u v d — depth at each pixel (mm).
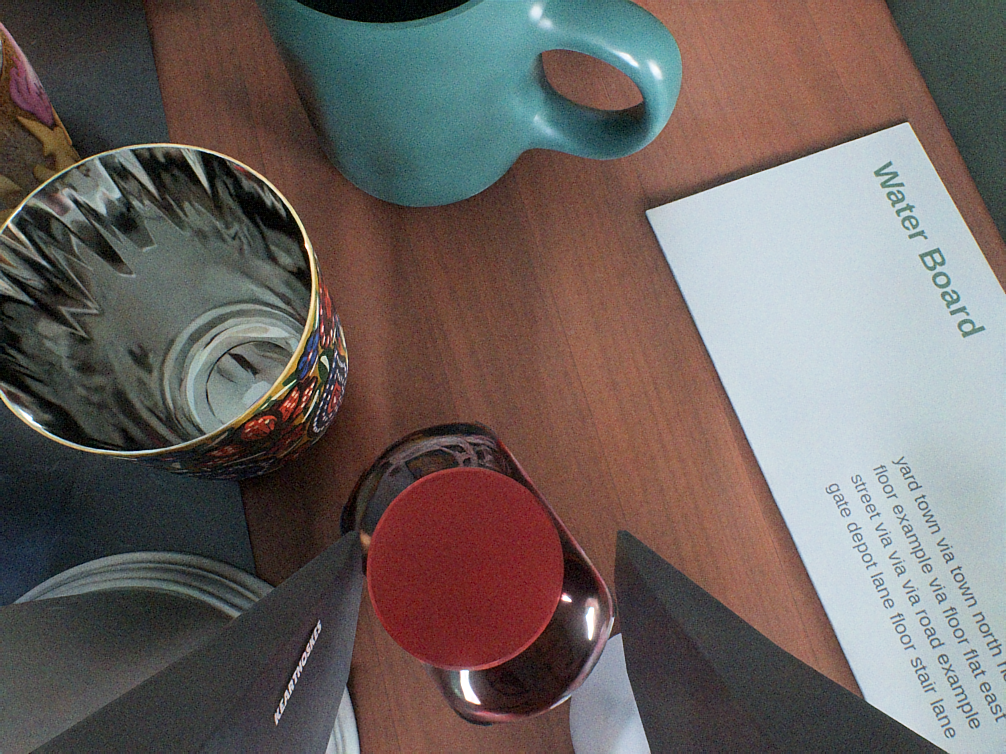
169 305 245
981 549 247
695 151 285
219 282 250
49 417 175
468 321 267
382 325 267
